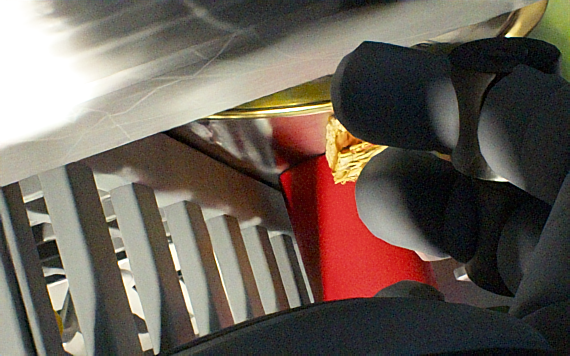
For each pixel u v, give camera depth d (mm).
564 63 324
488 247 157
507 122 138
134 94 171
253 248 580
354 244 589
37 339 286
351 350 83
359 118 152
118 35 166
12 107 169
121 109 174
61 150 183
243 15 164
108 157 378
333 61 181
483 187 155
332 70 186
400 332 85
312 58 176
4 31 167
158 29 165
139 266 403
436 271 850
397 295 165
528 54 146
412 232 161
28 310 287
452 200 158
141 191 413
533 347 89
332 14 165
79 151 187
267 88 185
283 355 82
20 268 288
